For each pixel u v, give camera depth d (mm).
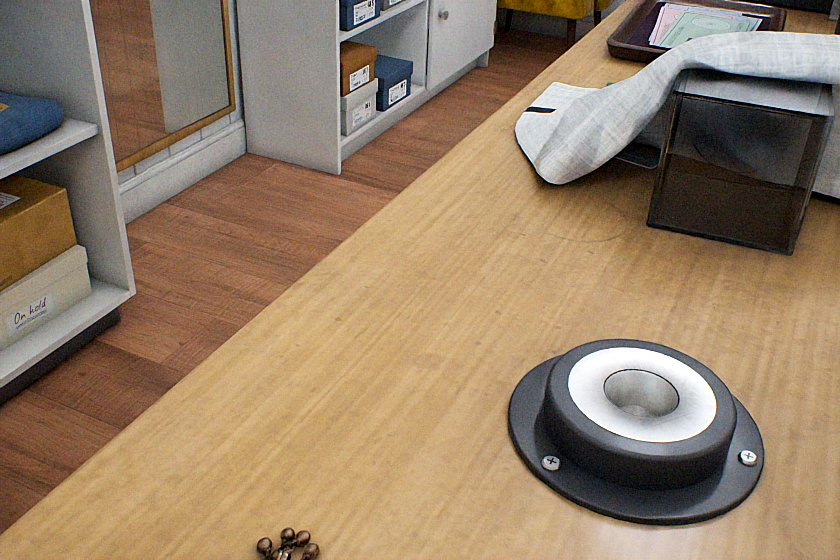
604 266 430
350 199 2482
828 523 292
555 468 303
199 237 2263
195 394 335
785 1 879
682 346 375
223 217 2360
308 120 2563
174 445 311
